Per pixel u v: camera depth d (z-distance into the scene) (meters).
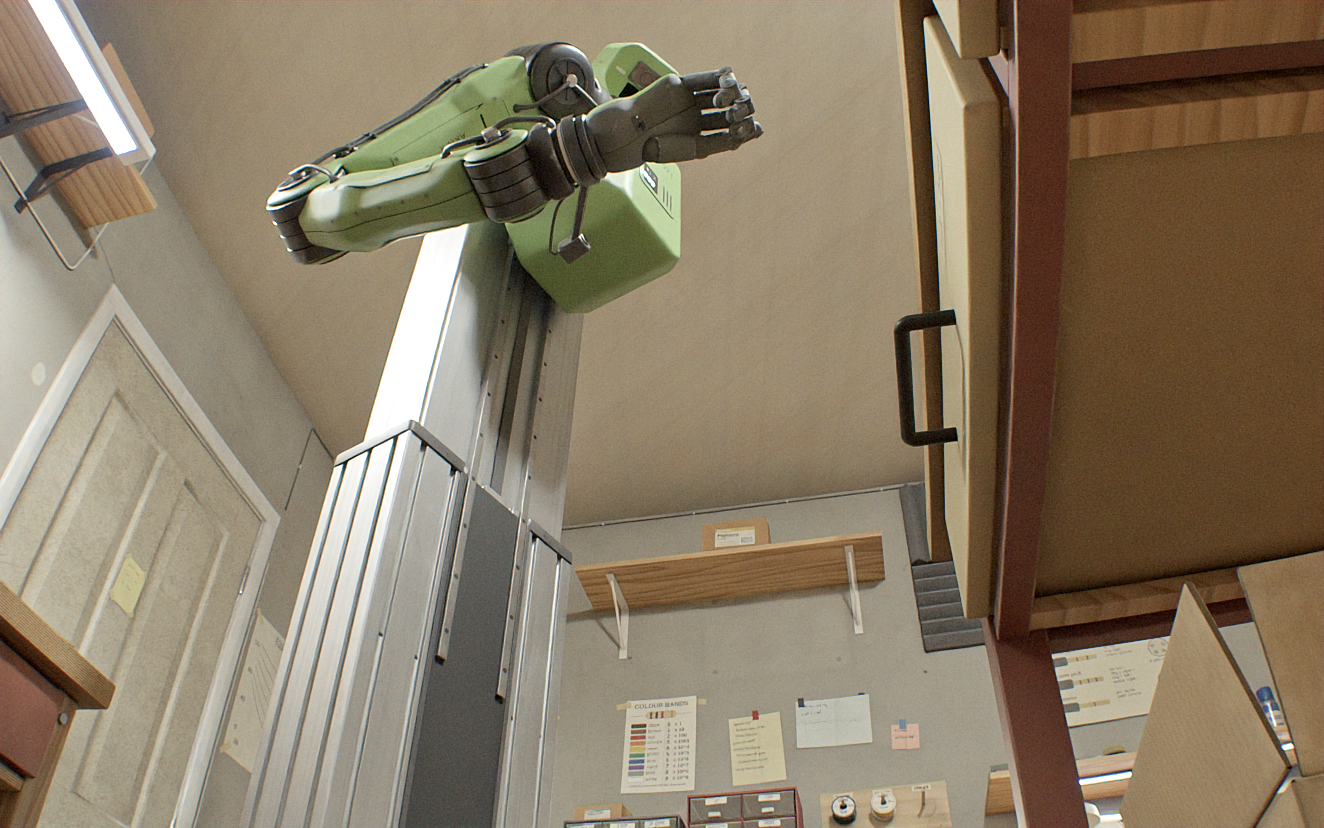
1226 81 0.458
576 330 1.374
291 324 2.880
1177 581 0.749
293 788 0.746
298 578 2.955
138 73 2.285
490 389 1.122
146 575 2.256
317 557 0.936
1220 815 0.418
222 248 2.679
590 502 3.442
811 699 2.891
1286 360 0.594
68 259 2.111
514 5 2.192
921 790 2.408
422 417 1.014
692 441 3.218
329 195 0.990
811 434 3.188
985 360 0.595
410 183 0.939
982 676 2.820
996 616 0.769
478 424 1.079
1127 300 0.563
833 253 2.684
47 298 2.030
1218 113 0.450
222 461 2.633
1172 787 0.479
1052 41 0.425
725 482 3.359
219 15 2.186
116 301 2.254
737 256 2.697
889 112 2.376
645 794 2.790
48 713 1.148
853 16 2.201
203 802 2.306
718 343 2.920
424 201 0.934
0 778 1.059
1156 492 0.688
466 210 0.935
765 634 3.074
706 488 3.382
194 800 2.253
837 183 2.526
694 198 2.567
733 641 3.081
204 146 2.443
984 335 0.581
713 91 0.906
